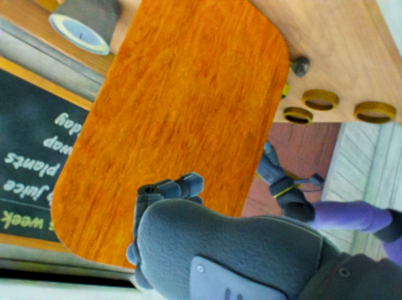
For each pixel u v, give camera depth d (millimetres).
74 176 285
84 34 508
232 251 104
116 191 307
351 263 90
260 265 99
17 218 648
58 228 279
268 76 416
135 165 317
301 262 95
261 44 407
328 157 1662
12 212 641
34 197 667
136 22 312
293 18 396
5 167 626
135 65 313
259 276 99
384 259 91
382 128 2061
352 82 493
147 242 126
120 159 308
